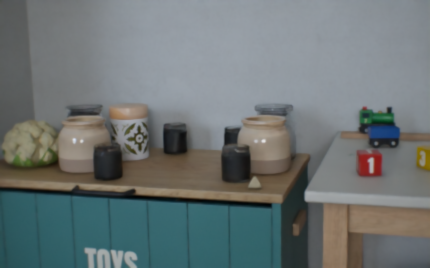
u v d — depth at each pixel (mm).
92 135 1543
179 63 1849
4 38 1848
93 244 1494
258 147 1489
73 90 1959
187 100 1862
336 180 1210
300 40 1742
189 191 1388
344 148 1497
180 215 1419
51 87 1978
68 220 1501
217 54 1813
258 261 1387
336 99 1743
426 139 1567
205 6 1798
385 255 1781
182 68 1849
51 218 1513
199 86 1845
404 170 1275
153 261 1458
